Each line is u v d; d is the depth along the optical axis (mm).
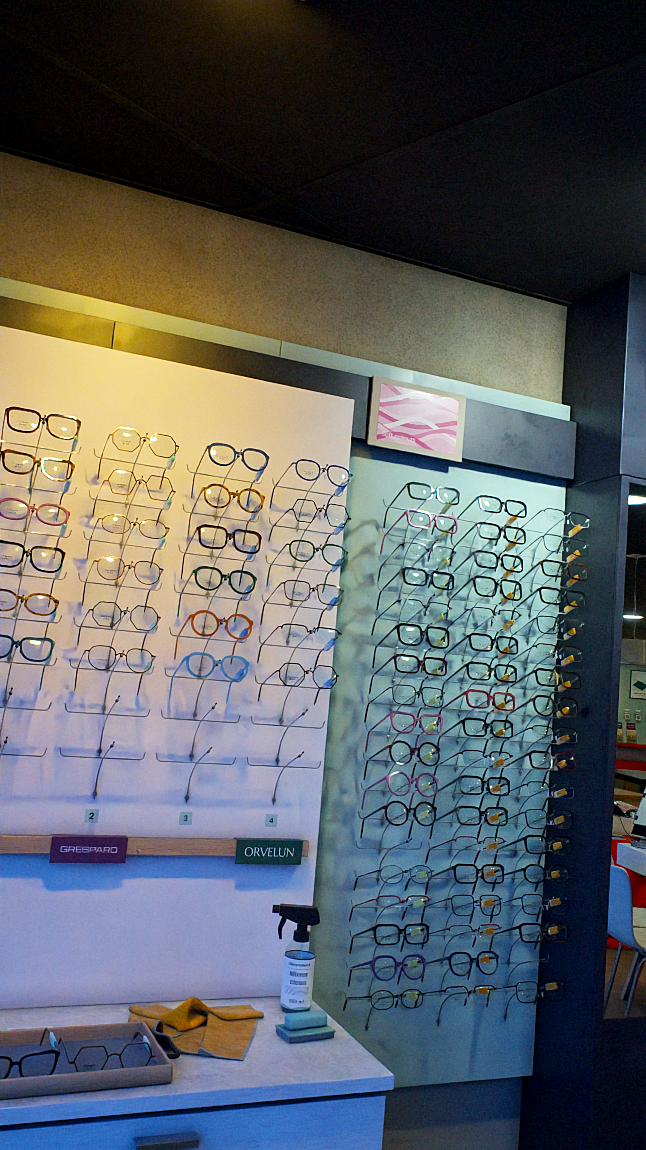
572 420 2454
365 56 1606
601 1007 2117
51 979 1828
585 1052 2122
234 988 1963
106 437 1943
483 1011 2242
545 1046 2251
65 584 1891
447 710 2263
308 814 2052
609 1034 2120
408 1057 2160
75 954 1848
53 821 1850
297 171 1987
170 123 1852
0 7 1562
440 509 2295
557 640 2399
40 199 2026
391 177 1979
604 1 1435
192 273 2145
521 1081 2318
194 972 1934
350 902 2133
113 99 1786
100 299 2060
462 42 1551
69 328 1955
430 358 2367
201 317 2145
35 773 1844
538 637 2319
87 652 1898
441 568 2207
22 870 1822
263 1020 1851
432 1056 2183
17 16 1580
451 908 2229
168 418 1996
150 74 1704
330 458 2133
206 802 1968
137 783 1917
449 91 1680
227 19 1544
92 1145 1456
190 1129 1514
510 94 1674
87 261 2055
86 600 1904
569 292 2459
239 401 2059
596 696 2234
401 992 2165
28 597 1734
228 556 2025
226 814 1983
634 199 1984
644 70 1582
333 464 2134
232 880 1977
